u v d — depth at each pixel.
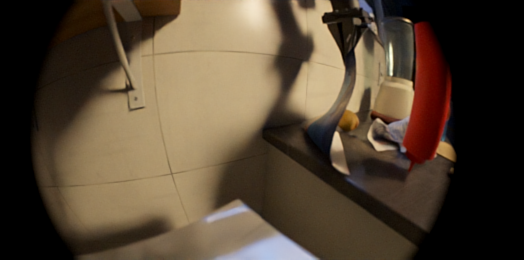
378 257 0.080
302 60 0.281
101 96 0.151
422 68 0.071
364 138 0.226
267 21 0.223
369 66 0.434
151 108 0.194
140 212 0.229
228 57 0.220
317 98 0.334
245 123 0.270
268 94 0.272
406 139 0.109
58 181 0.124
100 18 0.092
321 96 0.339
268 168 0.313
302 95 0.309
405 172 0.114
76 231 0.150
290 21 0.241
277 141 0.244
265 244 0.088
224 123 0.253
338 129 0.276
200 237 0.093
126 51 0.147
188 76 0.204
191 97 0.216
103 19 0.098
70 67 0.107
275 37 0.240
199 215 0.293
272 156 0.292
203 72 0.211
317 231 0.186
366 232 0.107
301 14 0.245
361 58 0.390
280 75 0.270
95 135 0.160
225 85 0.233
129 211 0.217
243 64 0.234
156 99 0.193
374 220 0.101
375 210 0.093
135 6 0.103
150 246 0.076
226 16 0.194
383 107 0.362
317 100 0.336
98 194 0.179
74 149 0.142
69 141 0.134
